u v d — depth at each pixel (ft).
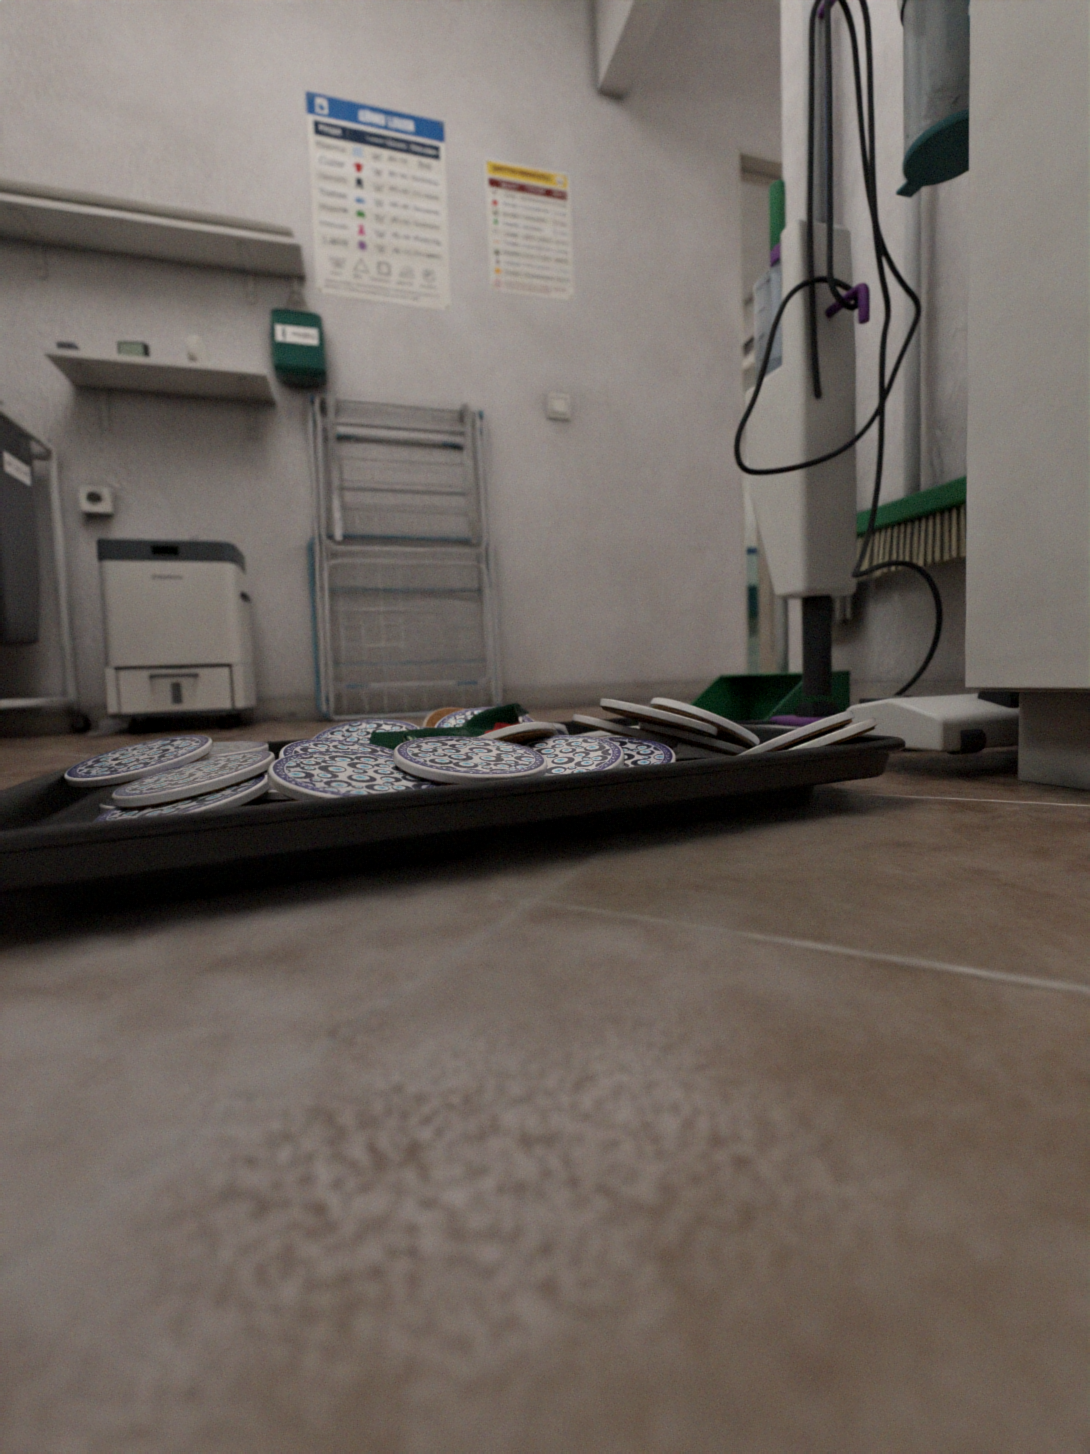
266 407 6.159
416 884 1.047
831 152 2.304
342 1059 0.563
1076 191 1.368
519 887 1.012
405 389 6.523
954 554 2.898
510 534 6.921
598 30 6.809
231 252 5.772
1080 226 1.364
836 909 0.869
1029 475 1.495
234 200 5.986
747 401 2.802
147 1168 0.442
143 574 5.135
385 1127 0.474
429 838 1.145
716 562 7.670
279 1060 0.565
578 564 7.164
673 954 0.749
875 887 0.950
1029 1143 0.435
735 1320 0.323
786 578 2.616
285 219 6.120
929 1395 0.287
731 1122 0.466
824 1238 0.368
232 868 1.019
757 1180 0.412
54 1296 0.350
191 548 5.225
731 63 7.380
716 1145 0.444
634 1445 0.273
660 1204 0.396
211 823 0.908
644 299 7.224
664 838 1.281
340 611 6.111
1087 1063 0.518
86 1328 0.332
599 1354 0.310
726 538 7.692
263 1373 0.307
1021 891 0.911
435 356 6.592
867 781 1.832
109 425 5.792
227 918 0.923
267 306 6.115
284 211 6.113
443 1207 0.400
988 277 1.563
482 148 6.618
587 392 7.088
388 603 6.213
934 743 1.800
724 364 7.560
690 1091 0.502
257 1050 0.582
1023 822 1.299
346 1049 0.578
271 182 6.068
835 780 1.449
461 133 6.549
